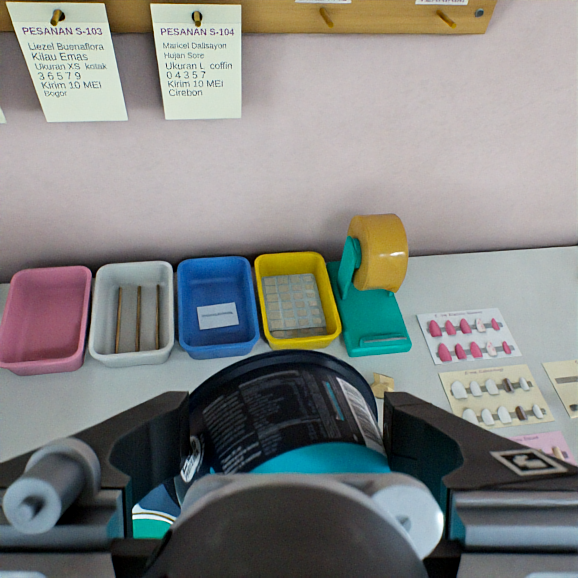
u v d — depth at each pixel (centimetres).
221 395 20.0
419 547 9.4
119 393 56.5
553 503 11.4
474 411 58.2
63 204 57.7
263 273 67.5
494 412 58.3
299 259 66.9
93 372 57.9
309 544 7.0
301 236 68.1
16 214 57.9
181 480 19.7
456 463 14.5
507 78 53.3
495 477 12.3
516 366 62.5
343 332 62.4
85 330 56.9
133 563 10.5
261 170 58.1
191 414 20.6
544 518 10.9
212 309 64.0
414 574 7.6
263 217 64.2
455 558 10.5
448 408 58.4
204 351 57.4
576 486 11.8
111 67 43.4
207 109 48.0
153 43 44.9
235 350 58.3
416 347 63.3
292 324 63.0
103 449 13.9
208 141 53.9
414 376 60.7
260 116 52.5
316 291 66.6
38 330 60.4
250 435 18.0
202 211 61.8
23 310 61.2
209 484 9.7
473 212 69.5
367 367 61.0
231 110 48.5
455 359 62.5
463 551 10.6
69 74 43.4
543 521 10.8
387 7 44.2
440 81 52.4
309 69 49.1
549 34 50.0
